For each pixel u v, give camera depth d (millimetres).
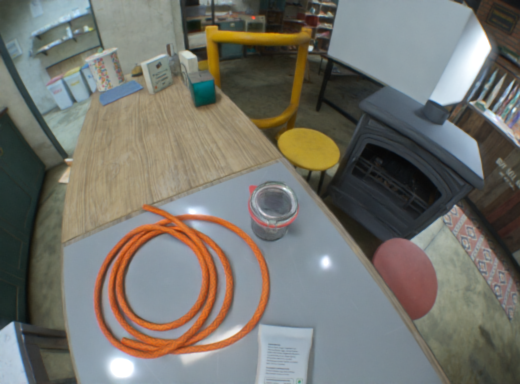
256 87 2759
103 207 357
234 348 236
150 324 234
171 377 201
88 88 2677
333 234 353
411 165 977
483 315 950
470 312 986
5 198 862
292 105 1668
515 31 985
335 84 3147
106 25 1059
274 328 246
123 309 240
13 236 871
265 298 272
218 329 250
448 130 781
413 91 1254
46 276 982
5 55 638
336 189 1308
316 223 365
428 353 221
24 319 692
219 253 309
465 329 913
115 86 740
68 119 2262
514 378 532
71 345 196
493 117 1253
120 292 255
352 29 1415
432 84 1085
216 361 223
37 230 1180
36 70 1891
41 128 1286
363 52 1464
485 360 726
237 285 291
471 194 1600
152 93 666
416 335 243
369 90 3216
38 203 1341
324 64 3928
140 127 528
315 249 334
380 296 285
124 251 295
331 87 3027
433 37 884
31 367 138
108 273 278
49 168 1606
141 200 375
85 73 2327
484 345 801
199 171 429
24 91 969
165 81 683
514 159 1042
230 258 317
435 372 196
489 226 1467
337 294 288
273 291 289
